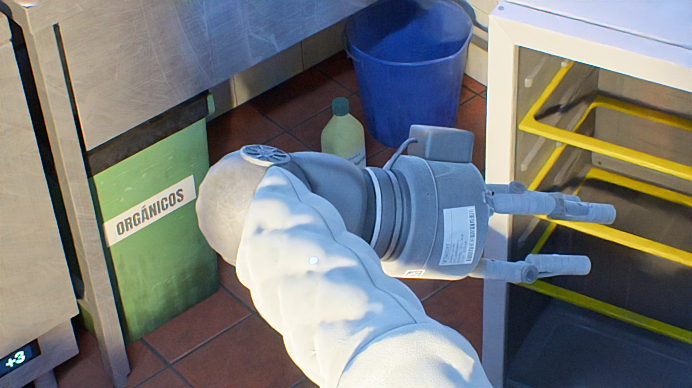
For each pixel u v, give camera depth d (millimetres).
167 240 2673
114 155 2447
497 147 2203
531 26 2025
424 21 3213
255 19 2408
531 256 1006
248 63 2449
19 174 2219
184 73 2359
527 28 2031
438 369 692
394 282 773
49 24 2116
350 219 925
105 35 2206
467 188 945
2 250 2272
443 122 3148
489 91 2140
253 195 889
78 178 2337
